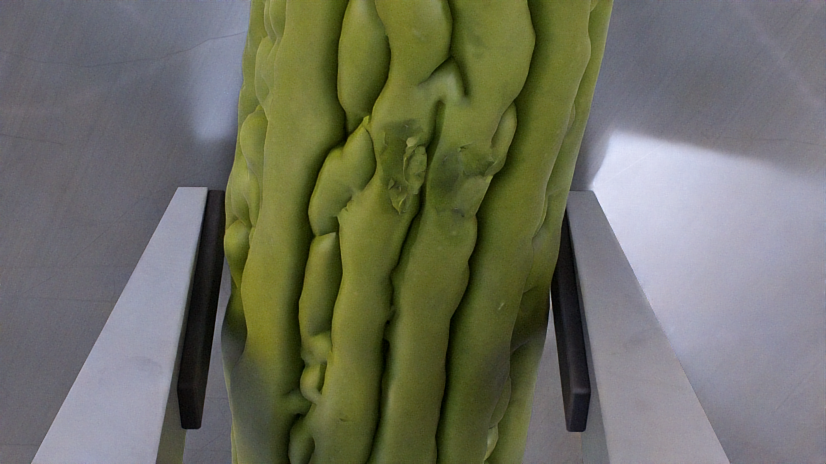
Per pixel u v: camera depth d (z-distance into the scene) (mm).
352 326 143
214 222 166
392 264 138
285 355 150
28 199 179
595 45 135
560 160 143
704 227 179
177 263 158
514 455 169
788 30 164
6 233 182
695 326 188
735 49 165
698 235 180
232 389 160
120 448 135
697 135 172
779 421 196
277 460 160
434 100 125
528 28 121
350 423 151
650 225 179
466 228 136
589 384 148
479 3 118
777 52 166
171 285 155
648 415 140
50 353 192
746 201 177
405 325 143
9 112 172
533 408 196
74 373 194
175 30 166
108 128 173
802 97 169
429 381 148
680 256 182
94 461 133
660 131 172
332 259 140
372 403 149
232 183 151
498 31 120
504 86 124
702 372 192
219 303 187
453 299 142
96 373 143
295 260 142
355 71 124
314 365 151
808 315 186
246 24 165
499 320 147
